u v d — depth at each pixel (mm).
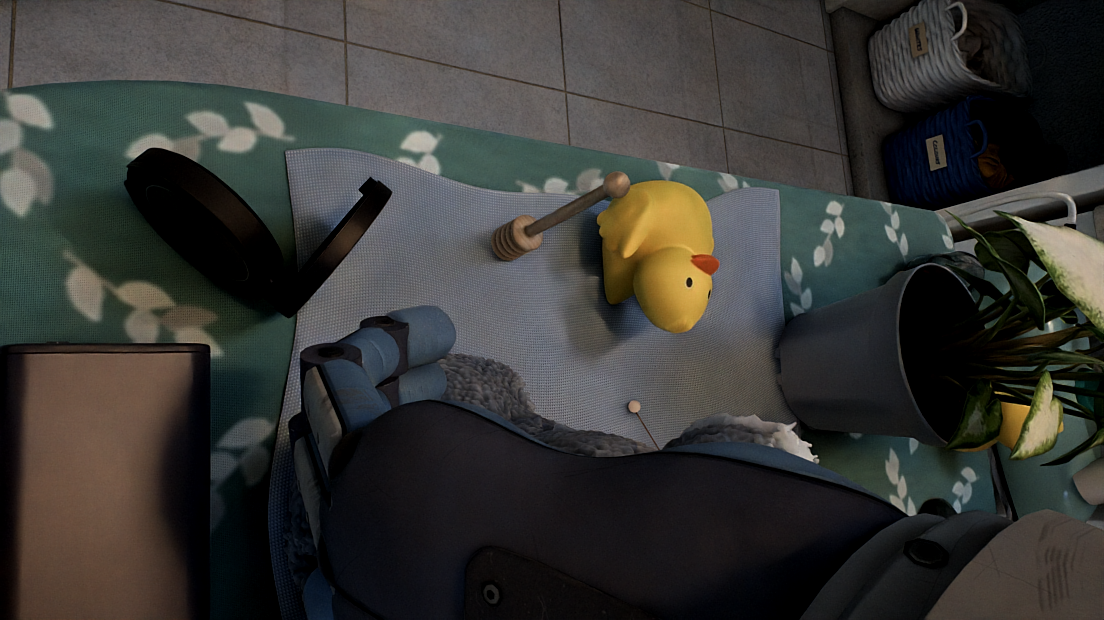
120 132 331
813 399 515
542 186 455
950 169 2051
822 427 535
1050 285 394
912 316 473
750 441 265
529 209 445
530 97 1611
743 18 2073
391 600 114
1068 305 389
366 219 308
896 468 603
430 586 107
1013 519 708
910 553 76
